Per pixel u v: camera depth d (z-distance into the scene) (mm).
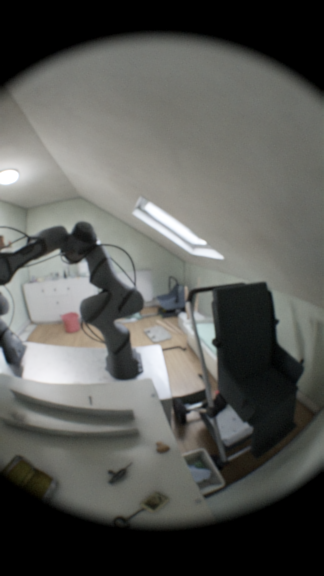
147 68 118
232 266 1597
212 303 710
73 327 2324
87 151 760
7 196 1410
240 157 354
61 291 2473
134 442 228
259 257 964
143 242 3147
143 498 73
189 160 516
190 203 896
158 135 435
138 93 229
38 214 2464
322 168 159
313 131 94
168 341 2173
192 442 720
